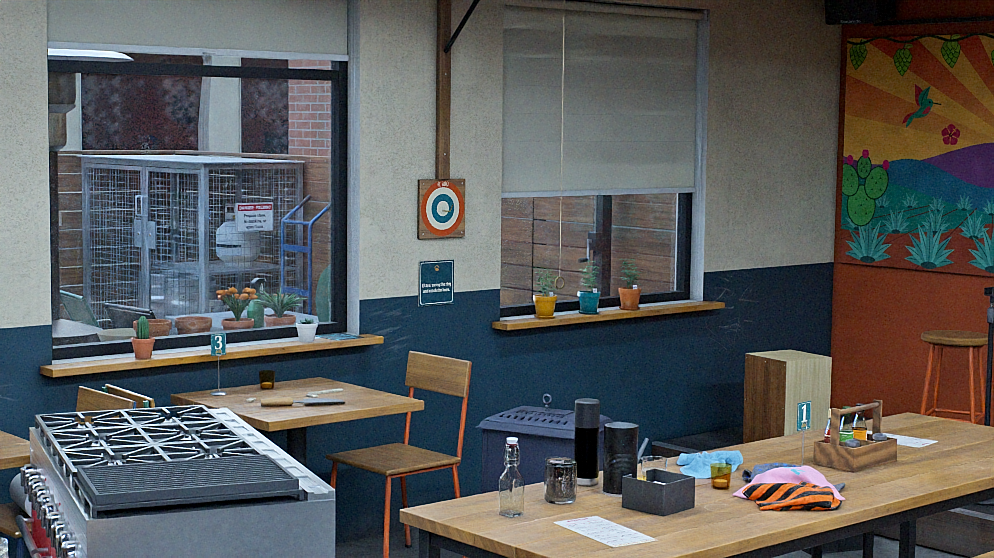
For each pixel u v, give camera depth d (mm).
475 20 7009
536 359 7427
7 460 4919
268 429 5553
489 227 7165
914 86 8384
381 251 6773
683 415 8145
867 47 8596
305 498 4018
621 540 4026
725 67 8132
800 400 7656
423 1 6808
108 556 3811
